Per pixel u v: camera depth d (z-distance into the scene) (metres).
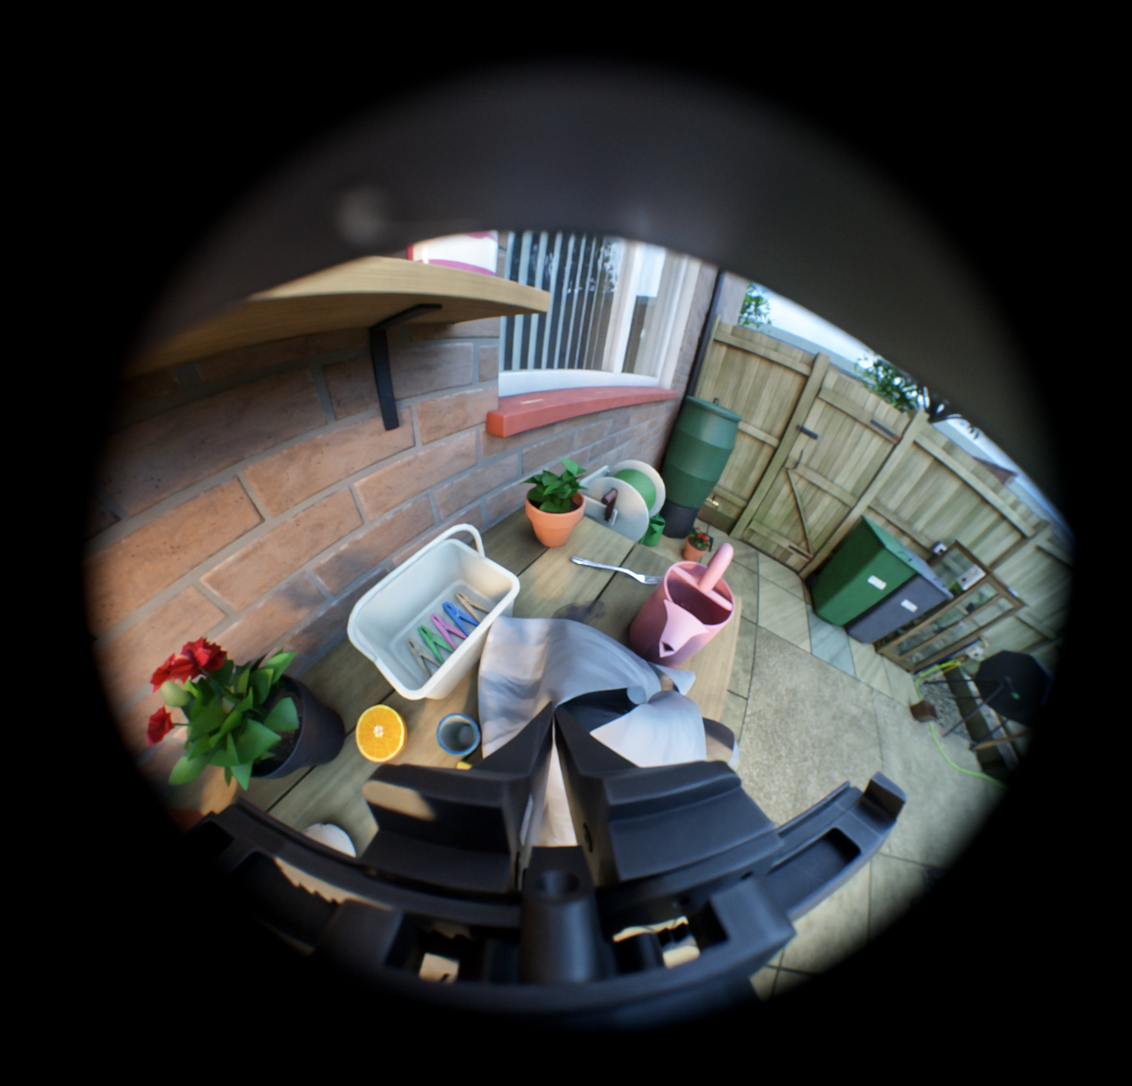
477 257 0.122
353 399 0.183
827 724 0.852
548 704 0.094
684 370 1.407
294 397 0.126
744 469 1.872
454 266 0.115
